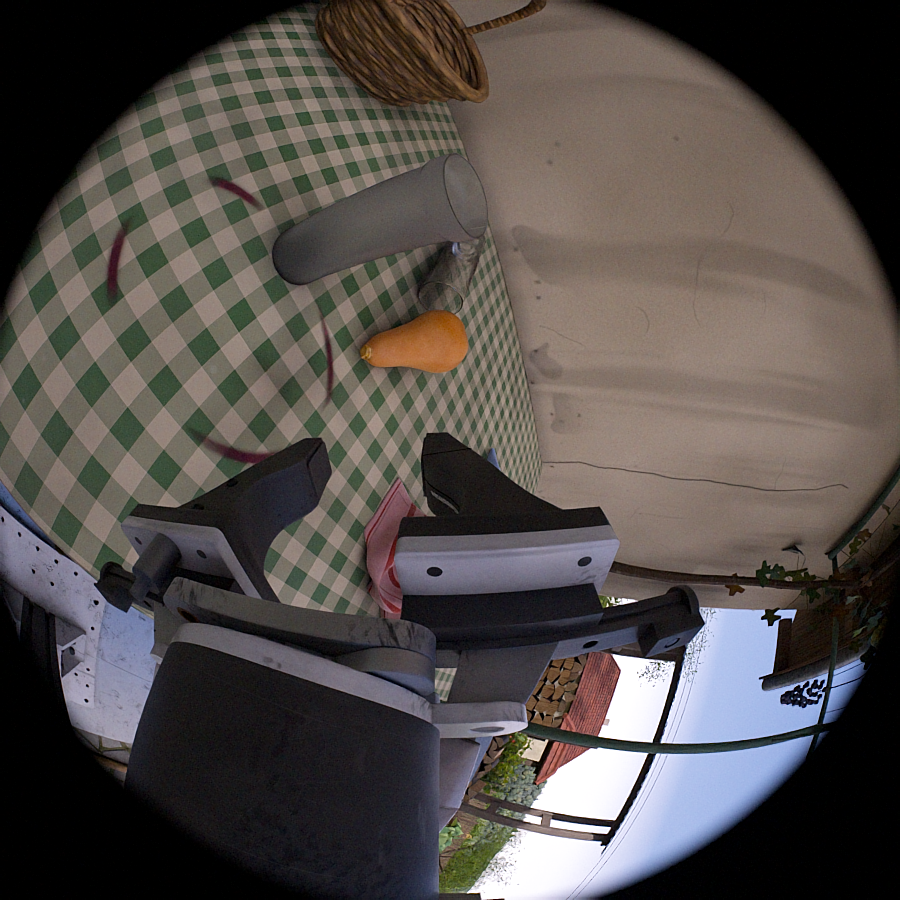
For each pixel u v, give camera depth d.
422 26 0.155
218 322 0.169
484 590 0.063
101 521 0.107
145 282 0.115
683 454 0.768
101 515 0.108
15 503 0.109
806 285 0.293
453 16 0.135
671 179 0.329
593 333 0.646
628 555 1.277
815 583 0.636
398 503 0.364
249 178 0.151
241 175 0.144
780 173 0.175
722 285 0.422
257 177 0.156
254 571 0.073
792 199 0.196
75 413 0.090
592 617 0.056
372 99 0.215
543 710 1.906
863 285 0.167
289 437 0.236
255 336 0.197
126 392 0.120
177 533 0.058
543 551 0.057
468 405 0.502
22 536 0.112
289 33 0.079
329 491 0.278
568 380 0.769
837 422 0.406
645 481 0.910
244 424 0.200
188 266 0.138
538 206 0.483
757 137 0.152
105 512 0.110
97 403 0.103
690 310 0.498
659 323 0.555
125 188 0.073
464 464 0.104
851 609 0.471
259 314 0.196
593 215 0.454
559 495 1.143
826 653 0.524
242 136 0.127
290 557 0.242
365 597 0.329
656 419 0.733
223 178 0.133
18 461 0.052
